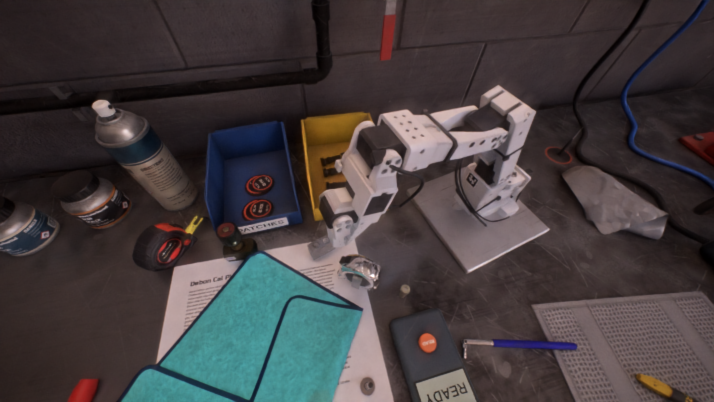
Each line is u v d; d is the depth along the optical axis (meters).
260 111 0.587
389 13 0.401
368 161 0.235
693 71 0.783
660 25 0.636
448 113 0.281
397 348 0.353
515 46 0.593
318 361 0.356
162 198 0.465
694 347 0.373
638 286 0.426
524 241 0.458
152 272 0.430
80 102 0.428
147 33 0.433
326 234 0.474
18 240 0.419
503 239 0.459
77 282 0.419
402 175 0.559
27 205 0.435
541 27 0.571
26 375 0.347
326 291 0.413
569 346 0.363
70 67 0.447
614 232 0.484
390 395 0.339
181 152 0.627
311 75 0.473
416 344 0.349
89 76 0.463
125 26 0.420
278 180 0.543
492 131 0.270
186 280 0.423
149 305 0.400
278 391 0.336
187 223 0.484
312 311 0.394
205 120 0.576
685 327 0.389
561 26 0.579
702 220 0.502
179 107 0.541
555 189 0.542
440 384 0.322
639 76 0.751
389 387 0.344
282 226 0.480
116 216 0.472
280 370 0.350
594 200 0.491
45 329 0.379
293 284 0.419
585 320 0.393
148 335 0.376
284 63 0.517
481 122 0.282
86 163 0.597
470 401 0.313
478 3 0.505
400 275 0.432
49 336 0.374
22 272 0.427
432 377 0.327
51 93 0.472
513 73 0.650
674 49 0.700
